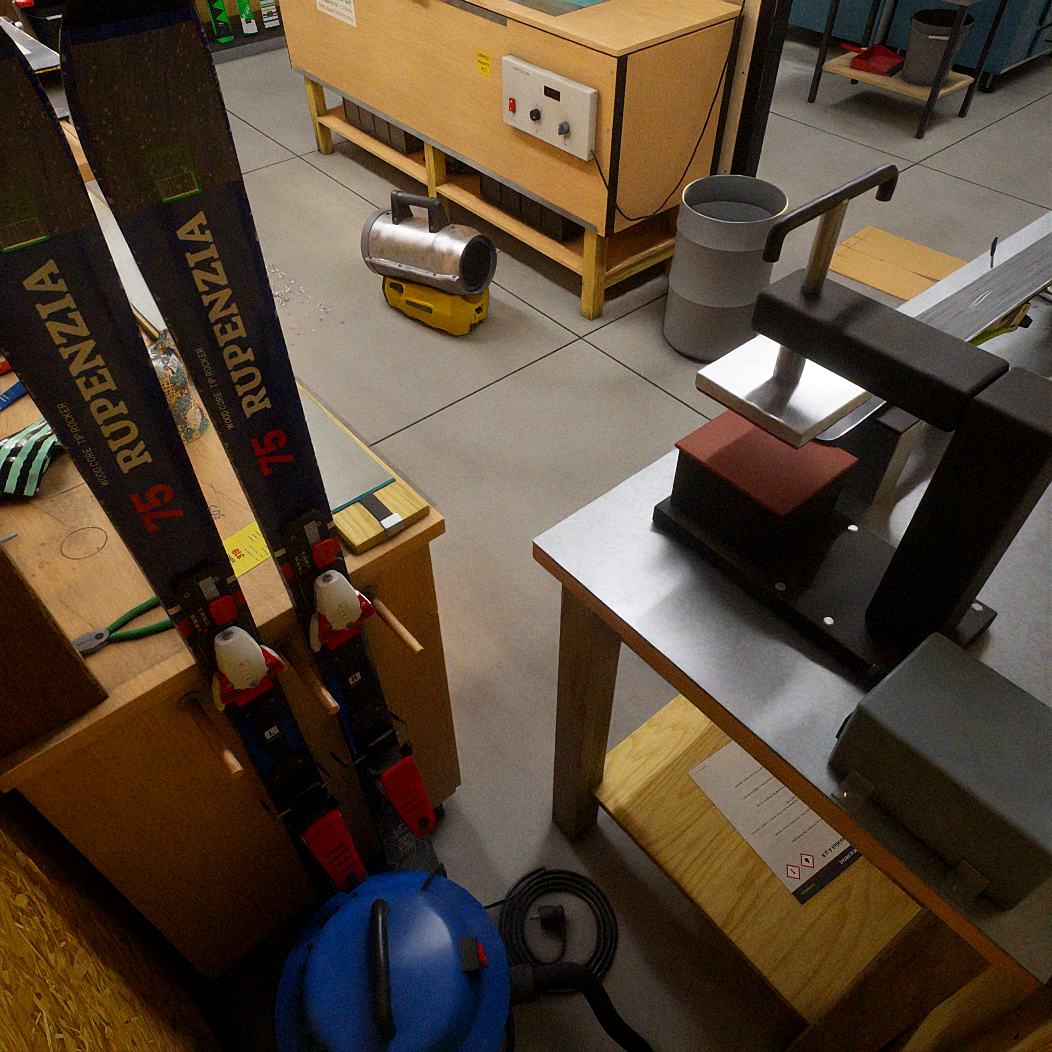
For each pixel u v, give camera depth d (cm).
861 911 145.5
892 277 324.2
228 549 111.2
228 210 74.9
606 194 267.1
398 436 264.4
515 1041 150.1
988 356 78.4
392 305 314.4
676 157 278.1
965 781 74.9
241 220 76.0
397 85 328.7
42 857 102.1
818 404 91.3
